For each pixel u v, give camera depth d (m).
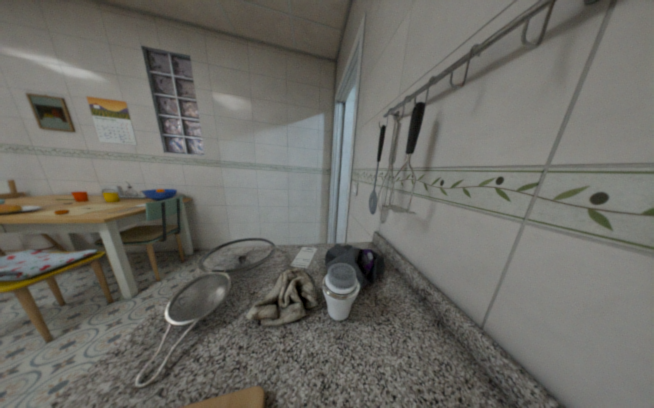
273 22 1.347
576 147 0.167
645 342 0.131
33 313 0.854
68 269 0.964
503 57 0.232
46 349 0.878
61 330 0.976
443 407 0.194
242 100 1.664
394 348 0.256
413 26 0.439
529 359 0.199
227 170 1.806
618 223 0.143
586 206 0.160
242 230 2.026
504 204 0.227
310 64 1.717
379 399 0.197
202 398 0.186
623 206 0.141
